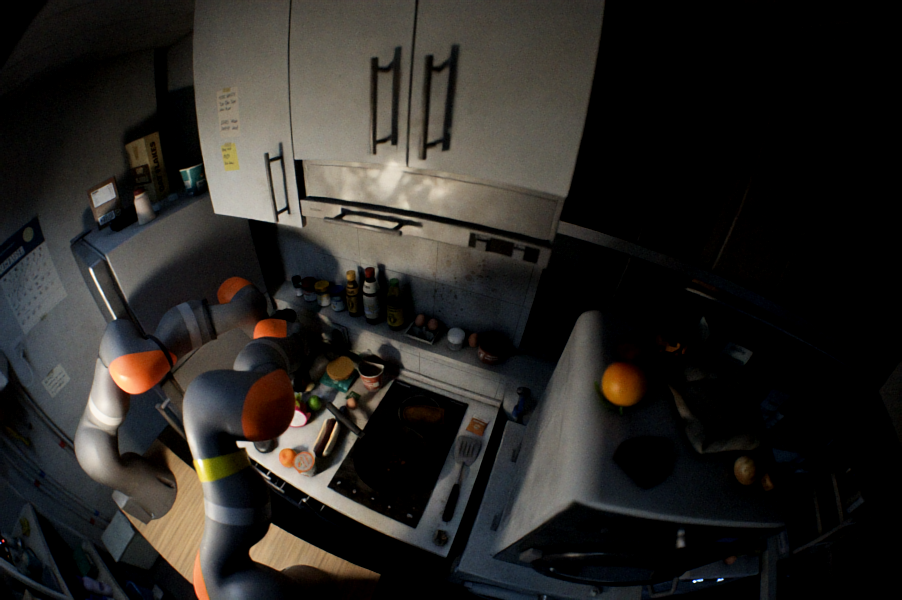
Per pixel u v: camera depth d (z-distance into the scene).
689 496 0.324
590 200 0.710
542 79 0.347
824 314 0.533
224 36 0.387
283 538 0.756
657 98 0.492
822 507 0.537
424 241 0.952
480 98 0.394
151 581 0.787
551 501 0.393
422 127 0.411
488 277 0.954
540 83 0.352
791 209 0.463
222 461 0.411
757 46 0.273
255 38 0.389
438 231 0.564
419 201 0.562
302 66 0.421
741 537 0.289
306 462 0.813
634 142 0.580
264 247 1.243
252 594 0.344
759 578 0.527
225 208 0.724
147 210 0.591
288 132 0.522
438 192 0.538
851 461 0.457
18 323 0.372
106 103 0.508
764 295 0.627
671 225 0.659
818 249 0.462
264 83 0.458
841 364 0.594
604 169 0.649
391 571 1.261
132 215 0.609
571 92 0.345
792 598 0.398
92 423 0.472
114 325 0.476
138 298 0.609
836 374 0.625
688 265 0.682
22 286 0.378
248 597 0.335
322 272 1.197
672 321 0.899
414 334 1.117
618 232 0.730
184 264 0.750
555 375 0.746
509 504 0.717
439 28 0.335
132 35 0.341
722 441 0.367
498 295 0.982
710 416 0.429
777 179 0.446
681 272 0.702
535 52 0.324
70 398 0.679
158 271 0.660
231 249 0.926
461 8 0.305
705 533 0.304
